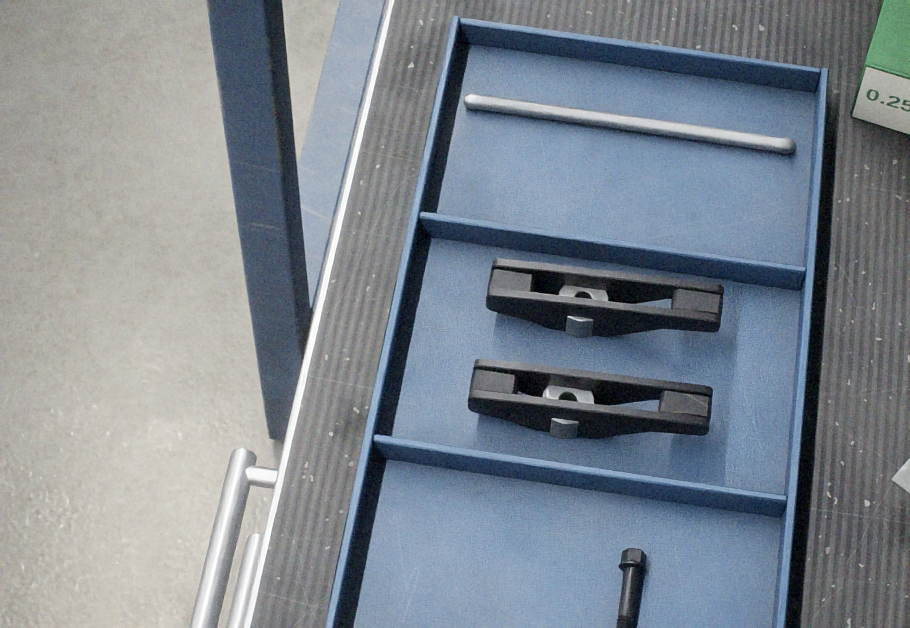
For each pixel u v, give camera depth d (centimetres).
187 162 210.4
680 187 99.3
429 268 96.5
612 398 91.6
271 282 166.4
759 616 87.3
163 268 203.4
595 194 99.0
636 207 98.6
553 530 89.4
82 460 191.7
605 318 93.1
